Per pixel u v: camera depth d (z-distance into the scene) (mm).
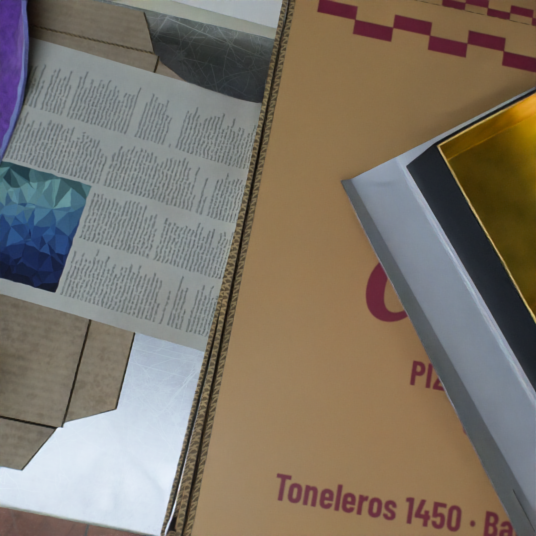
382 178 232
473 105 248
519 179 241
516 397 224
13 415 357
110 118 390
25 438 355
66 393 361
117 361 366
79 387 362
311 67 245
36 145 384
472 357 220
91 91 392
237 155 394
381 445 223
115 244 377
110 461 359
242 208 237
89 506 354
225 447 219
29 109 387
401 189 235
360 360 227
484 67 251
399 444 223
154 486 358
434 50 250
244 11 385
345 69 246
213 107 398
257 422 221
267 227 233
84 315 368
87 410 360
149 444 362
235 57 407
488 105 248
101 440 360
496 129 235
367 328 229
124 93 393
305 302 229
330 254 233
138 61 398
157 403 366
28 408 358
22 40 380
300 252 232
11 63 386
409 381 227
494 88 249
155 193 384
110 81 394
